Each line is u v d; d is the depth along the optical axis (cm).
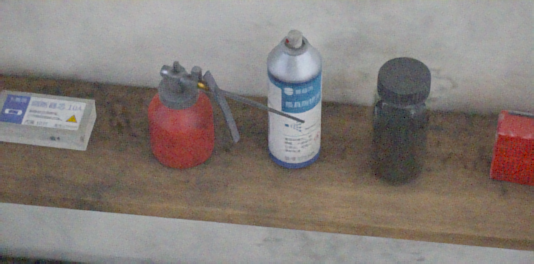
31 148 183.8
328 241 211.4
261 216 176.4
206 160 182.2
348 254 213.2
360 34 179.6
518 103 185.2
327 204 177.3
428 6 174.7
